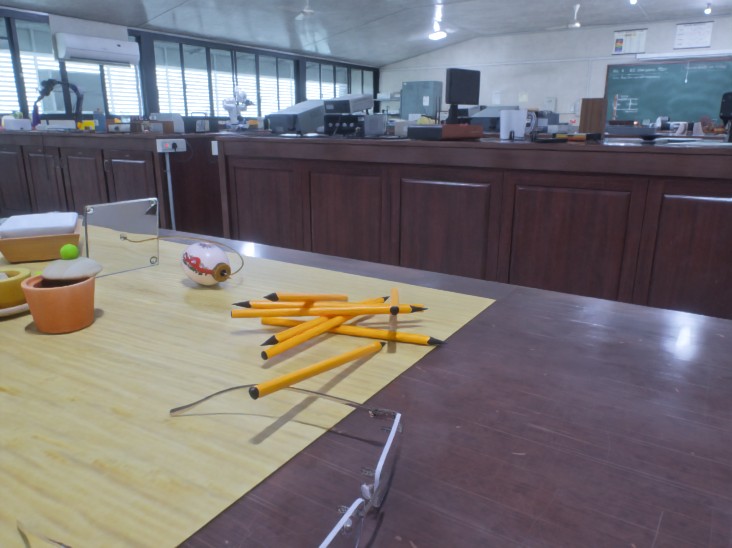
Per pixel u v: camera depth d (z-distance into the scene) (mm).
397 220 2994
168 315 523
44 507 263
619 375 404
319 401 363
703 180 2181
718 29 10521
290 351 442
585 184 2426
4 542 241
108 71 9448
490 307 551
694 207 2219
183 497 270
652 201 2298
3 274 532
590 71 11885
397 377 400
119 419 340
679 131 4689
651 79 11284
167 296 580
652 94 11335
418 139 3001
